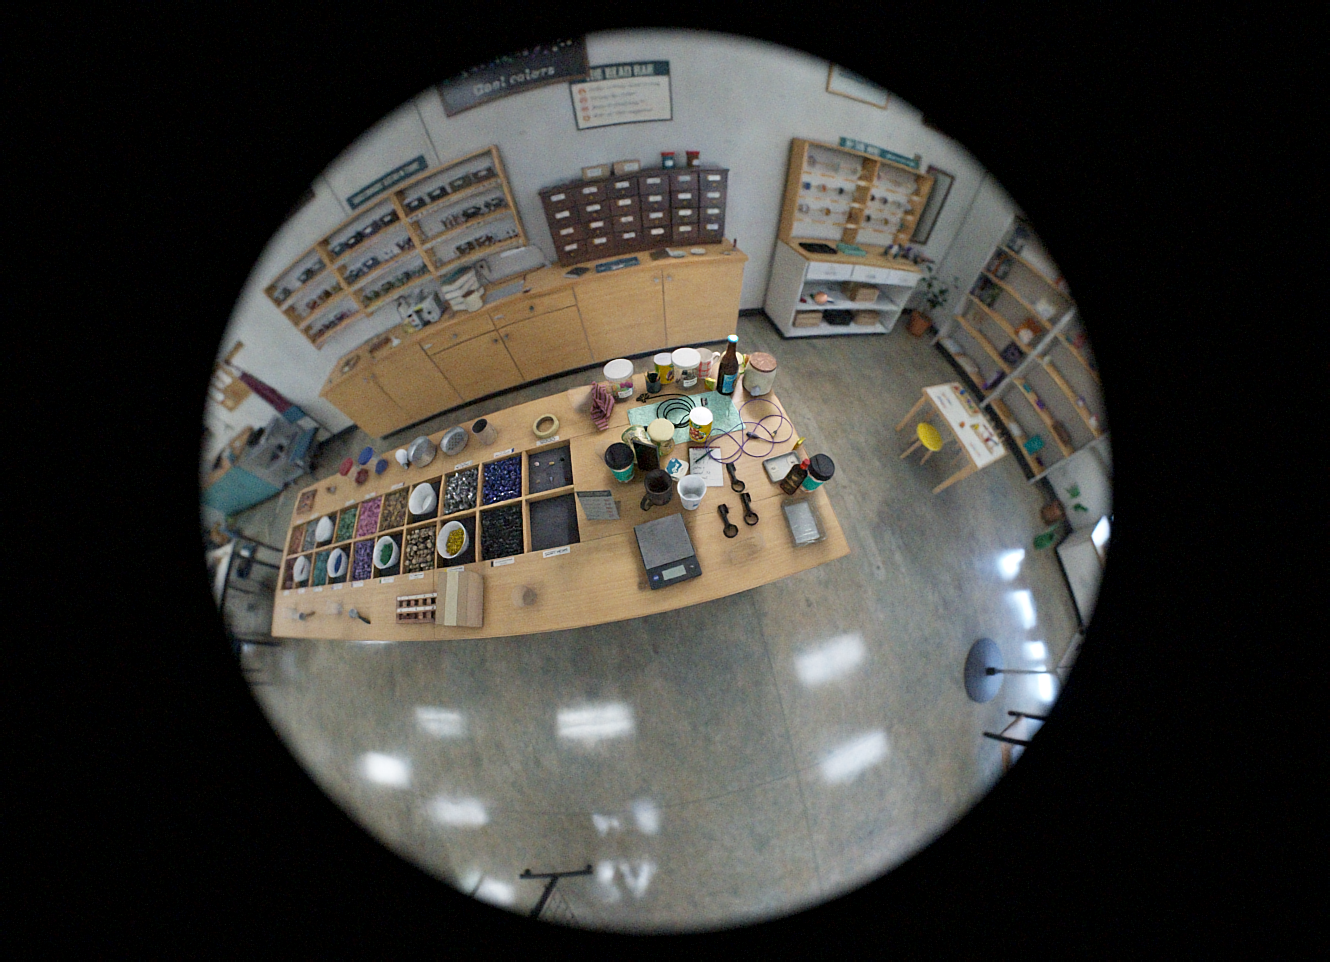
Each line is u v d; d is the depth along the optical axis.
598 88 0.844
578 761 1.214
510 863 0.837
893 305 2.261
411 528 0.967
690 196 1.464
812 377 2.318
